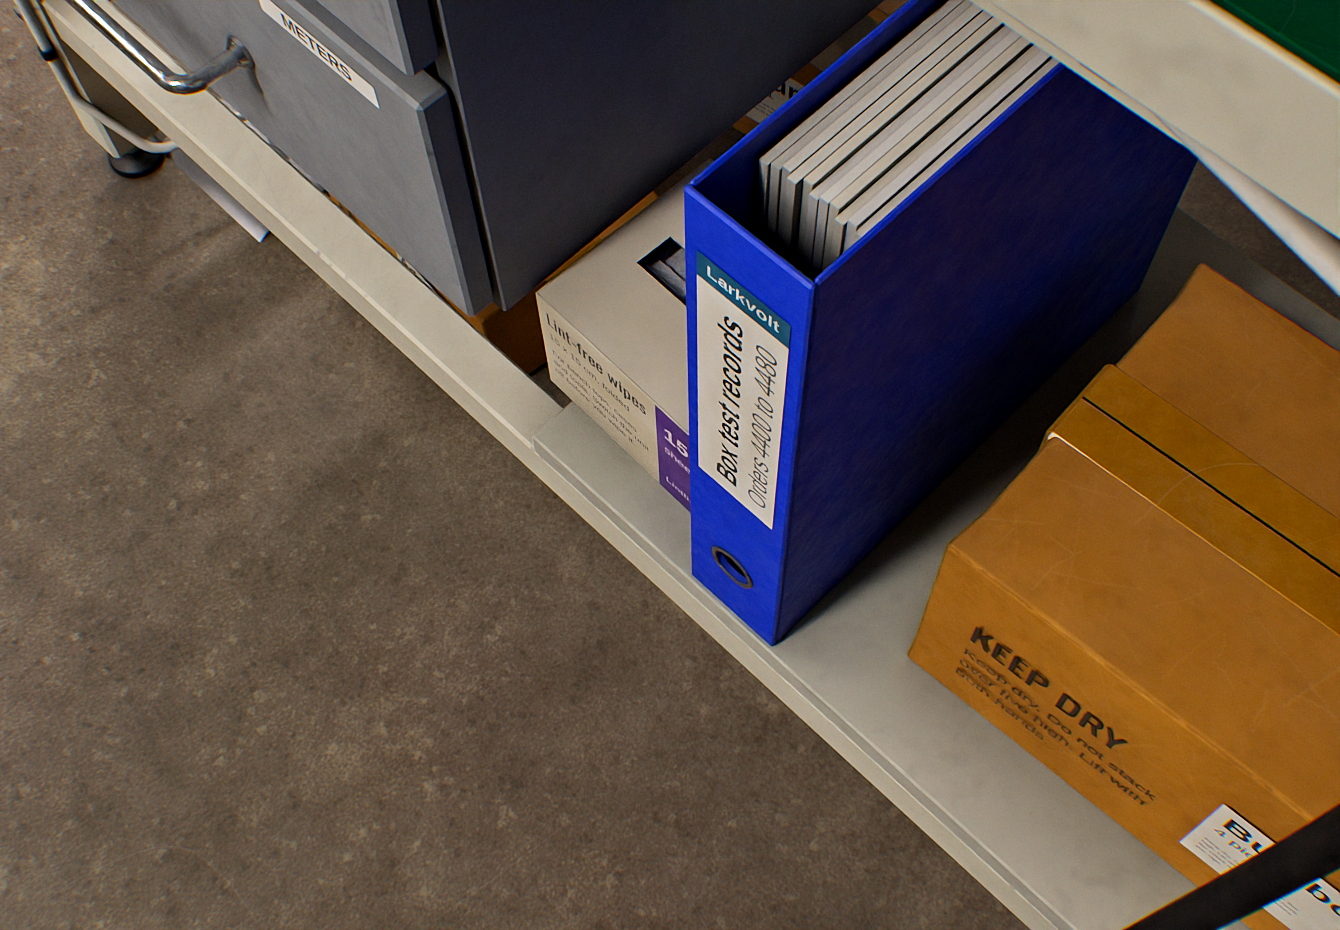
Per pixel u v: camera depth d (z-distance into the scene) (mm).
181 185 1148
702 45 723
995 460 802
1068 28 259
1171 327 684
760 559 682
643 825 930
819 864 917
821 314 496
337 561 1011
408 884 917
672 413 722
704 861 920
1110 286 787
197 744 958
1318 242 279
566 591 998
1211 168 290
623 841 926
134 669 981
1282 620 623
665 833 927
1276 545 637
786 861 918
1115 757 665
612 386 755
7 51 1209
